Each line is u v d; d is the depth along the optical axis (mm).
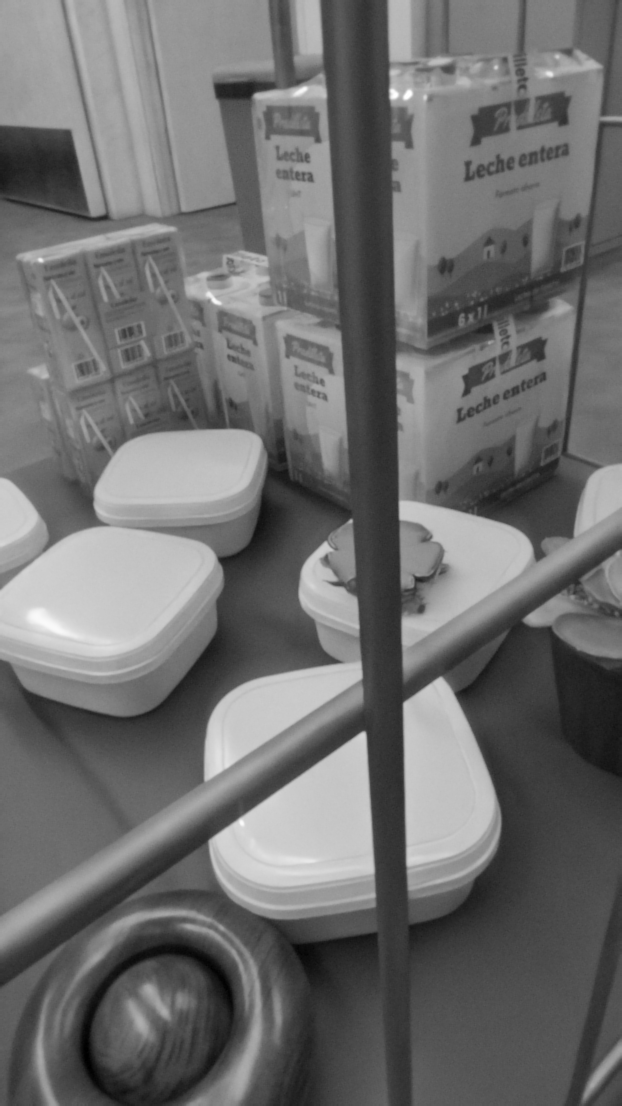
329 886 355
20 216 3254
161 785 492
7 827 475
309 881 355
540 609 446
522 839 439
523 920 400
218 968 349
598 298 1744
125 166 2934
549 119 566
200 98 2828
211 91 2841
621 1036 350
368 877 356
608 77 620
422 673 119
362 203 71
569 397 772
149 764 507
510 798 463
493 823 375
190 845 99
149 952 357
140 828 98
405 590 488
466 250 564
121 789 492
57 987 338
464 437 649
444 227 542
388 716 108
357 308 76
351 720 112
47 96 2870
